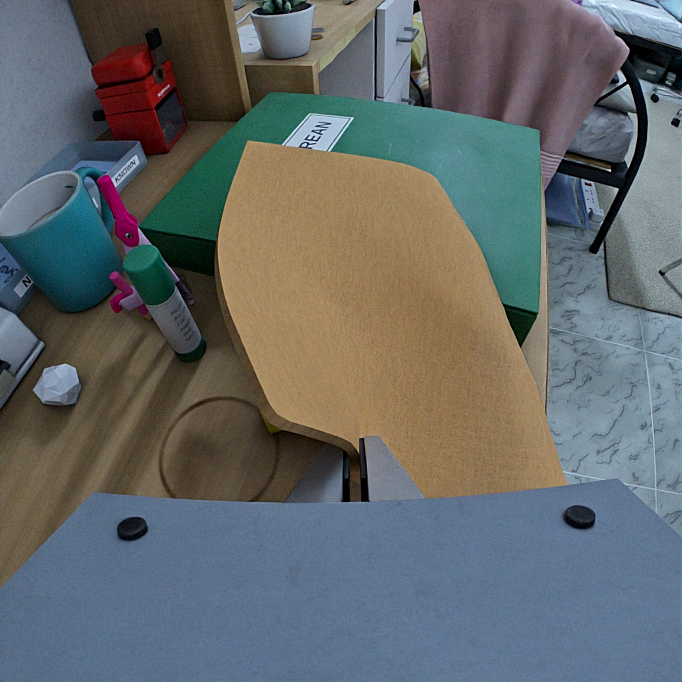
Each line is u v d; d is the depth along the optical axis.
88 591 0.055
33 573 0.057
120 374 0.291
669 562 0.055
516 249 0.287
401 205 0.245
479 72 0.983
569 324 1.197
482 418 0.208
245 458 0.253
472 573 0.061
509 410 0.208
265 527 0.076
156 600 0.056
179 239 0.314
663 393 1.045
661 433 0.978
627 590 0.051
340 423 0.146
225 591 0.059
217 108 0.488
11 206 0.279
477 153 0.360
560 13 0.795
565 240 1.407
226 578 0.062
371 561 0.066
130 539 0.070
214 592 0.058
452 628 0.050
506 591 0.056
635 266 1.323
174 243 0.321
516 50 0.902
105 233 0.315
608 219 1.239
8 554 0.213
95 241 0.299
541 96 0.998
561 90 0.944
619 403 1.039
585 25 0.799
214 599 0.057
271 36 0.449
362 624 0.052
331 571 0.064
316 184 0.245
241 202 0.220
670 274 1.300
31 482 0.243
